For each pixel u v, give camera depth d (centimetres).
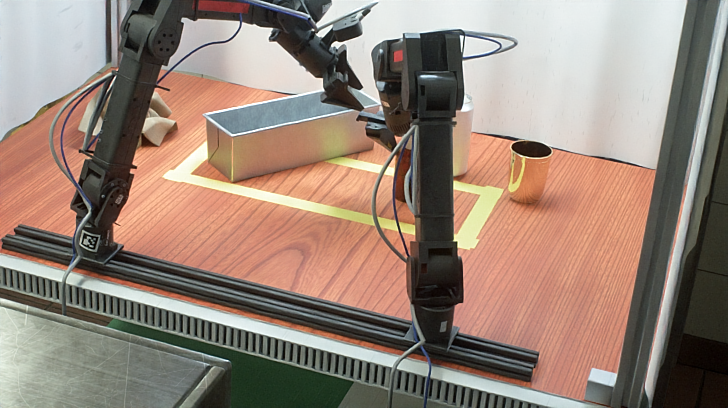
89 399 80.1
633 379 190.3
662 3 254.0
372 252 229.6
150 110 265.9
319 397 299.6
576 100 267.6
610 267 230.6
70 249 221.9
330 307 209.1
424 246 197.1
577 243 237.5
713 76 173.3
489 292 220.4
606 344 208.5
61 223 231.0
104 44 293.9
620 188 258.7
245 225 235.1
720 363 359.3
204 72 295.3
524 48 267.7
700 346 359.2
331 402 298.2
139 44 207.8
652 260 182.5
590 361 204.0
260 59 287.2
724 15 170.0
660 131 263.9
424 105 197.4
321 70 233.0
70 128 265.8
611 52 261.0
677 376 357.9
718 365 359.7
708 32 165.8
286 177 253.0
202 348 313.7
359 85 242.3
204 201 242.0
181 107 278.7
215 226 234.0
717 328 355.2
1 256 220.2
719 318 353.8
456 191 252.7
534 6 263.3
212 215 237.5
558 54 265.6
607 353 206.3
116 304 212.8
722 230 343.1
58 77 276.4
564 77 266.8
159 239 228.5
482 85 272.7
